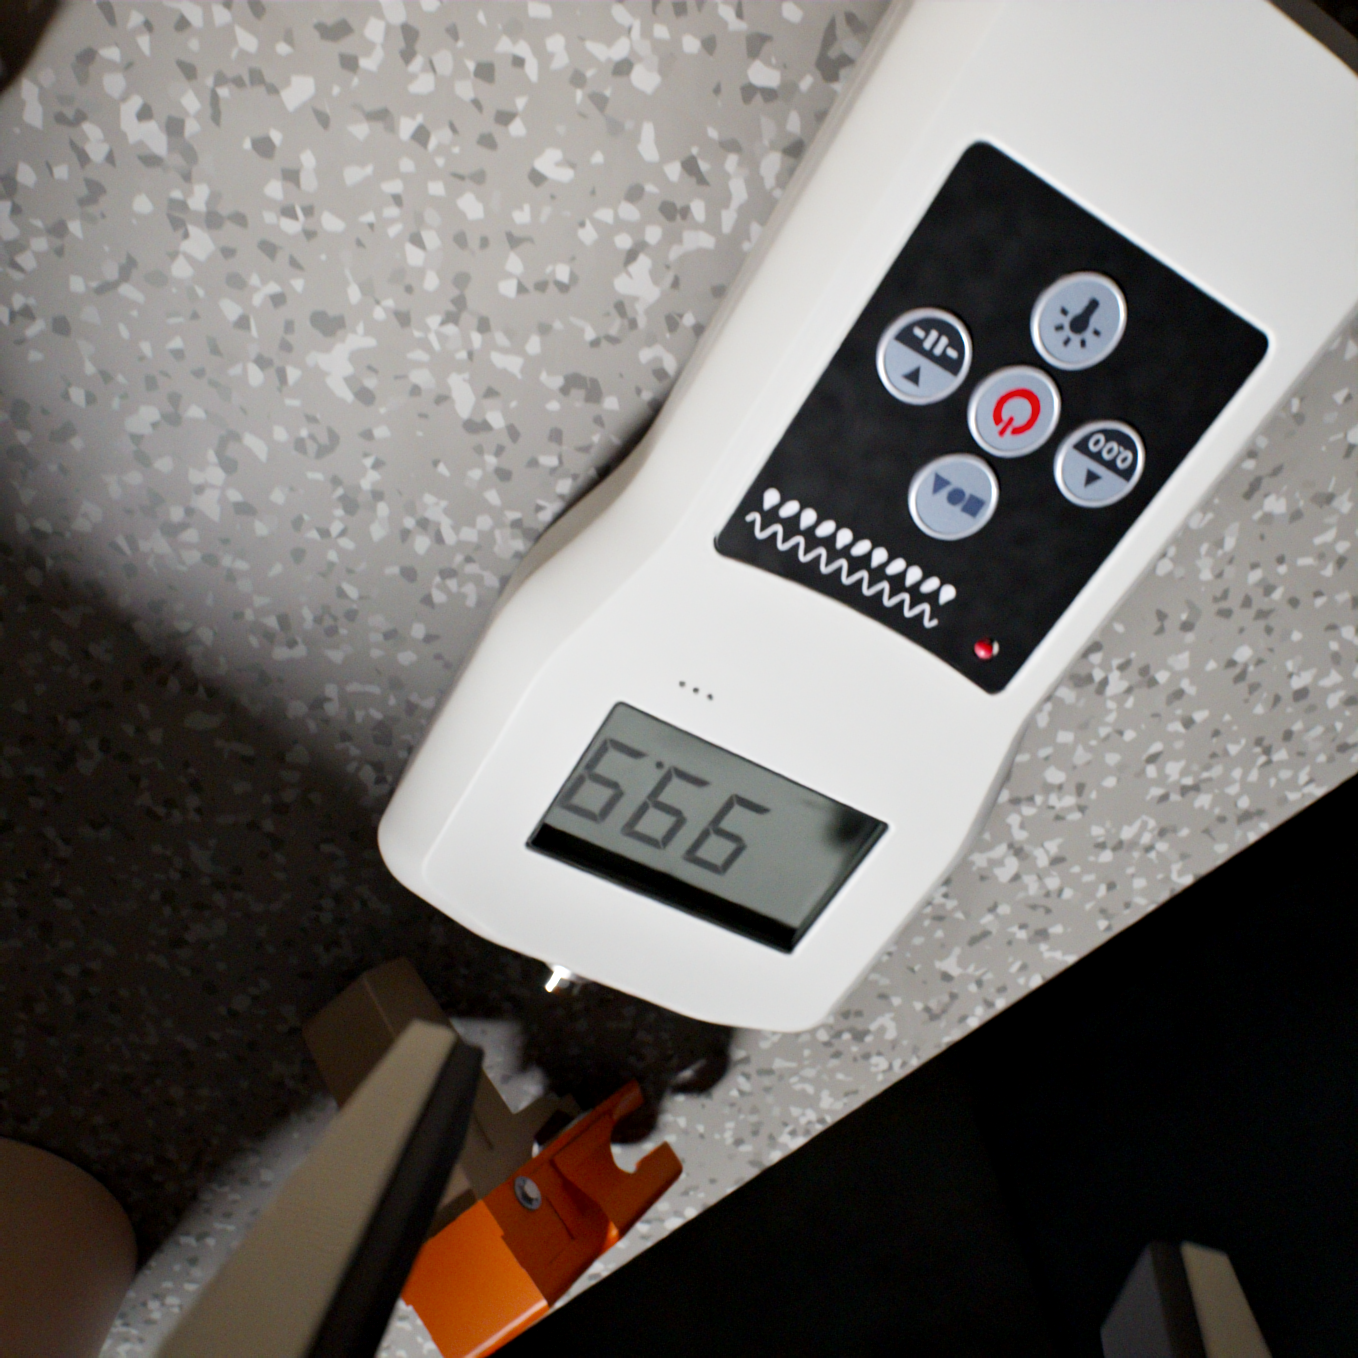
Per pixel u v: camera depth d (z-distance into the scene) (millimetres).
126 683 202
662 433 169
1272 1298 1100
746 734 181
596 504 181
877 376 158
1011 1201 1335
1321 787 234
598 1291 1698
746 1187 1627
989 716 184
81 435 183
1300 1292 1088
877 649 177
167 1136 249
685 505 164
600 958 199
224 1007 235
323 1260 63
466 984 238
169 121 165
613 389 187
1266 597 214
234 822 216
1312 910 1316
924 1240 1710
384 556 196
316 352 180
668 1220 275
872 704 181
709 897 199
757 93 169
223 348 179
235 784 213
